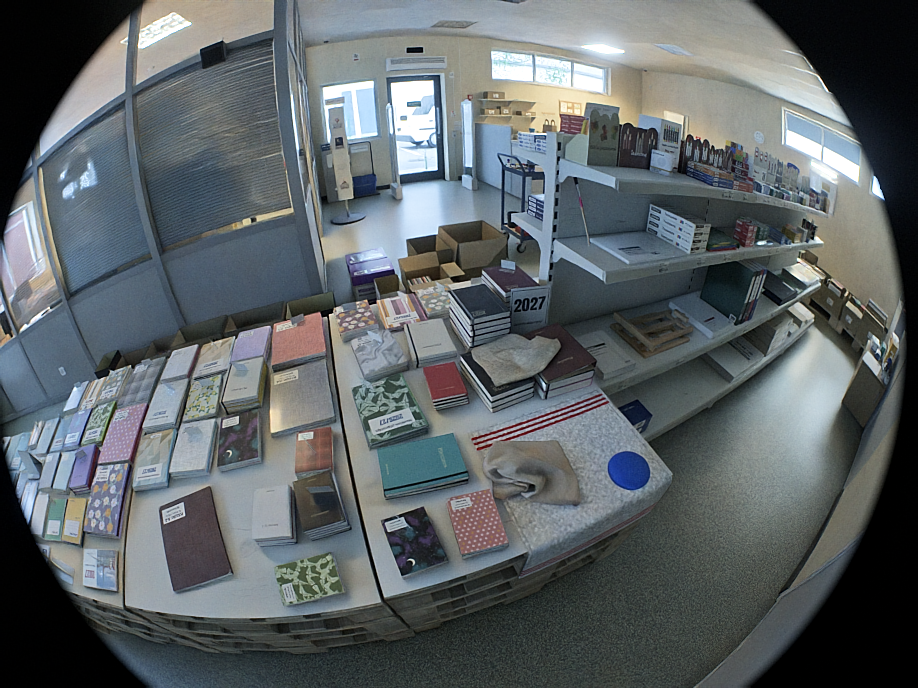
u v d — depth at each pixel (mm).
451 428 1018
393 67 4752
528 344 1146
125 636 587
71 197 1198
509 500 815
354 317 1443
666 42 3044
